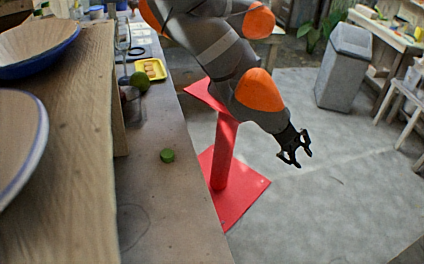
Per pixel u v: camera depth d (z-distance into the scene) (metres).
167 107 0.827
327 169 1.898
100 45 0.364
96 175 0.193
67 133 0.223
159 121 0.775
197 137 2.056
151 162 0.658
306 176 1.837
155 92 0.884
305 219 1.570
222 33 0.672
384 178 1.854
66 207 0.169
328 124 2.310
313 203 1.664
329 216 1.589
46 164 0.195
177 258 0.481
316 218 1.577
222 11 0.783
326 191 1.743
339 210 1.625
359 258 1.356
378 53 2.727
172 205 0.572
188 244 0.506
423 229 1.483
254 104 0.749
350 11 2.443
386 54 2.608
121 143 0.633
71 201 0.173
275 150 2.012
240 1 0.838
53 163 0.196
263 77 0.737
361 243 1.434
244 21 0.874
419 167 1.882
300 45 3.669
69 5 1.520
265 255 1.384
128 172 0.628
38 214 0.160
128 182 0.607
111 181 0.198
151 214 0.550
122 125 0.598
